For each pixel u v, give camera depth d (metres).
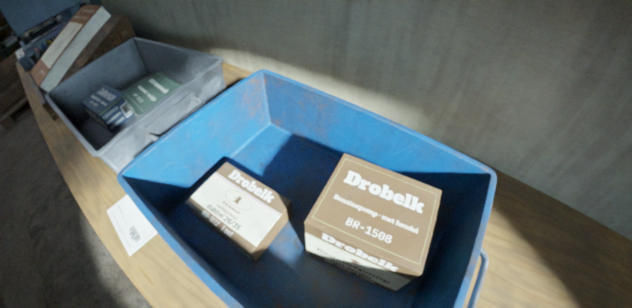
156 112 0.345
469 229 0.230
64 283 1.018
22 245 1.129
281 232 0.324
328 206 0.247
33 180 1.485
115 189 0.374
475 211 0.240
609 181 0.257
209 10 0.525
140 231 0.326
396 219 0.236
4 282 0.949
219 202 0.314
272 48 0.507
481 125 0.358
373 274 0.253
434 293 0.219
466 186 0.281
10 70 1.885
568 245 0.283
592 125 0.239
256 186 0.330
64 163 0.415
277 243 0.314
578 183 0.298
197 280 0.286
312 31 0.425
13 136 1.874
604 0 0.153
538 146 0.314
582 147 0.265
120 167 0.323
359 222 0.235
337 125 0.359
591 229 0.293
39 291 0.963
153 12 0.654
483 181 0.260
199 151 0.349
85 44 0.571
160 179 0.309
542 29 0.221
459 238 0.243
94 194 0.367
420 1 0.292
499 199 0.347
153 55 0.535
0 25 2.815
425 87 0.377
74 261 1.108
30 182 1.471
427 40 0.325
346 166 0.279
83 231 1.234
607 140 0.233
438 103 0.382
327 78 0.483
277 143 0.427
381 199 0.251
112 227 0.329
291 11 0.418
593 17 0.172
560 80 0.241
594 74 0.205
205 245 0.311
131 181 0.271
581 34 0.192
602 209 0.286
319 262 0.297
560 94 0.250
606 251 0.264
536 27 0.224
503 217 0.326
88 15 0.565
